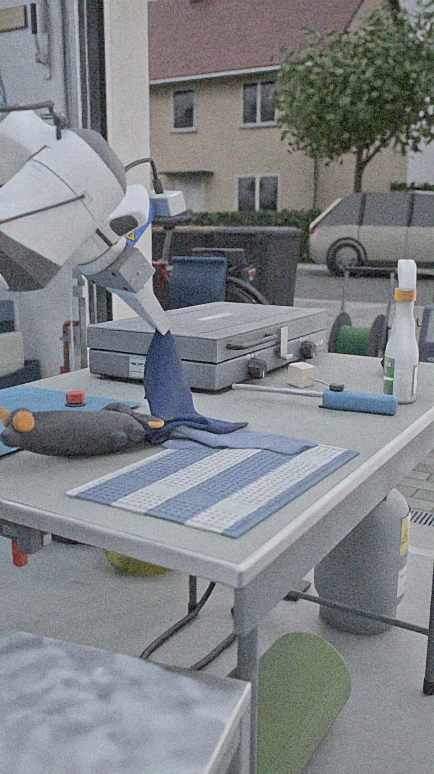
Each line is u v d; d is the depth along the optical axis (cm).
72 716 59.8
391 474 100.8
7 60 260.0
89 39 239.4
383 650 169.4
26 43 254.0
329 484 79.9
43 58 247.3
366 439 96.5
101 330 130.0
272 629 178.0
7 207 69.3
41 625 179.5
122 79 246.6
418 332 656.5
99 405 109.5
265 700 124.3
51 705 61.1
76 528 70.0
